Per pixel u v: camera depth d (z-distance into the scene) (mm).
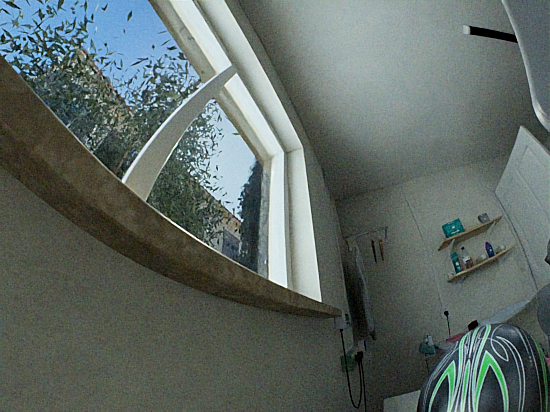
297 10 631
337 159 1694
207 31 424
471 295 1139
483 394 80
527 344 88
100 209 55
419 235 1639
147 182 220
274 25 706
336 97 1191
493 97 957
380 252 1706
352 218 1998
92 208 51
